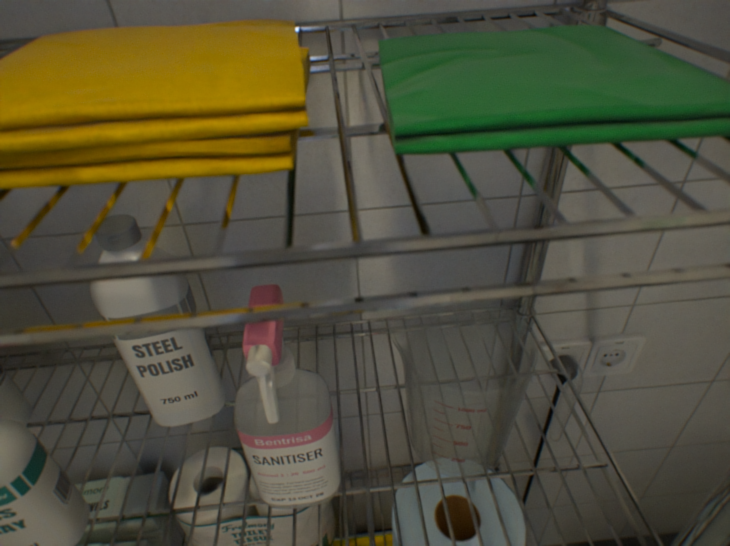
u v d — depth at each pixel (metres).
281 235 0.580
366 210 0.569
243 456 0.748
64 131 0.186
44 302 0.610
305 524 0.681
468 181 0.192
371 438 0.856
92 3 0.420
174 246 0.576
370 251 0.160
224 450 0.719
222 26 0.294
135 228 0.413
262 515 0.680
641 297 0.700
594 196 0.586
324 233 0.584
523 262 0.640
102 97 0.189
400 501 0.646
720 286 0.700
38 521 0.405
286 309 0.174
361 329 0.689
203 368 0.507
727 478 0.316
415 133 0.207
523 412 0.849
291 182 0.197
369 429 0.839
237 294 0.630
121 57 0.242
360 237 0.165
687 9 0.467
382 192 0.557
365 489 0.480
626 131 0.206
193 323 0.172
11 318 0.620
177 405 0.520
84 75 0.217
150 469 0.852
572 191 0.579
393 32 0.454
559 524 1.134
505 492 0.650
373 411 0.809
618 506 1.103
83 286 0.600
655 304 0.711
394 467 0.901
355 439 0.854
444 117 0.204
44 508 0.404
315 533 0.712
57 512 0.417
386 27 0.442
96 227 0.178
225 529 0.663
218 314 0.173
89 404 0.734
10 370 0.660
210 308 0.640
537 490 1.026
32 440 0.394
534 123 0.205
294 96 0.192
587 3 0.431
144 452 0.820
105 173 0.197
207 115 0.192
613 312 0.714
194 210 0.549
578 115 0.204
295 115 0.194
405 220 0.583
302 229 0.578
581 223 0.164
